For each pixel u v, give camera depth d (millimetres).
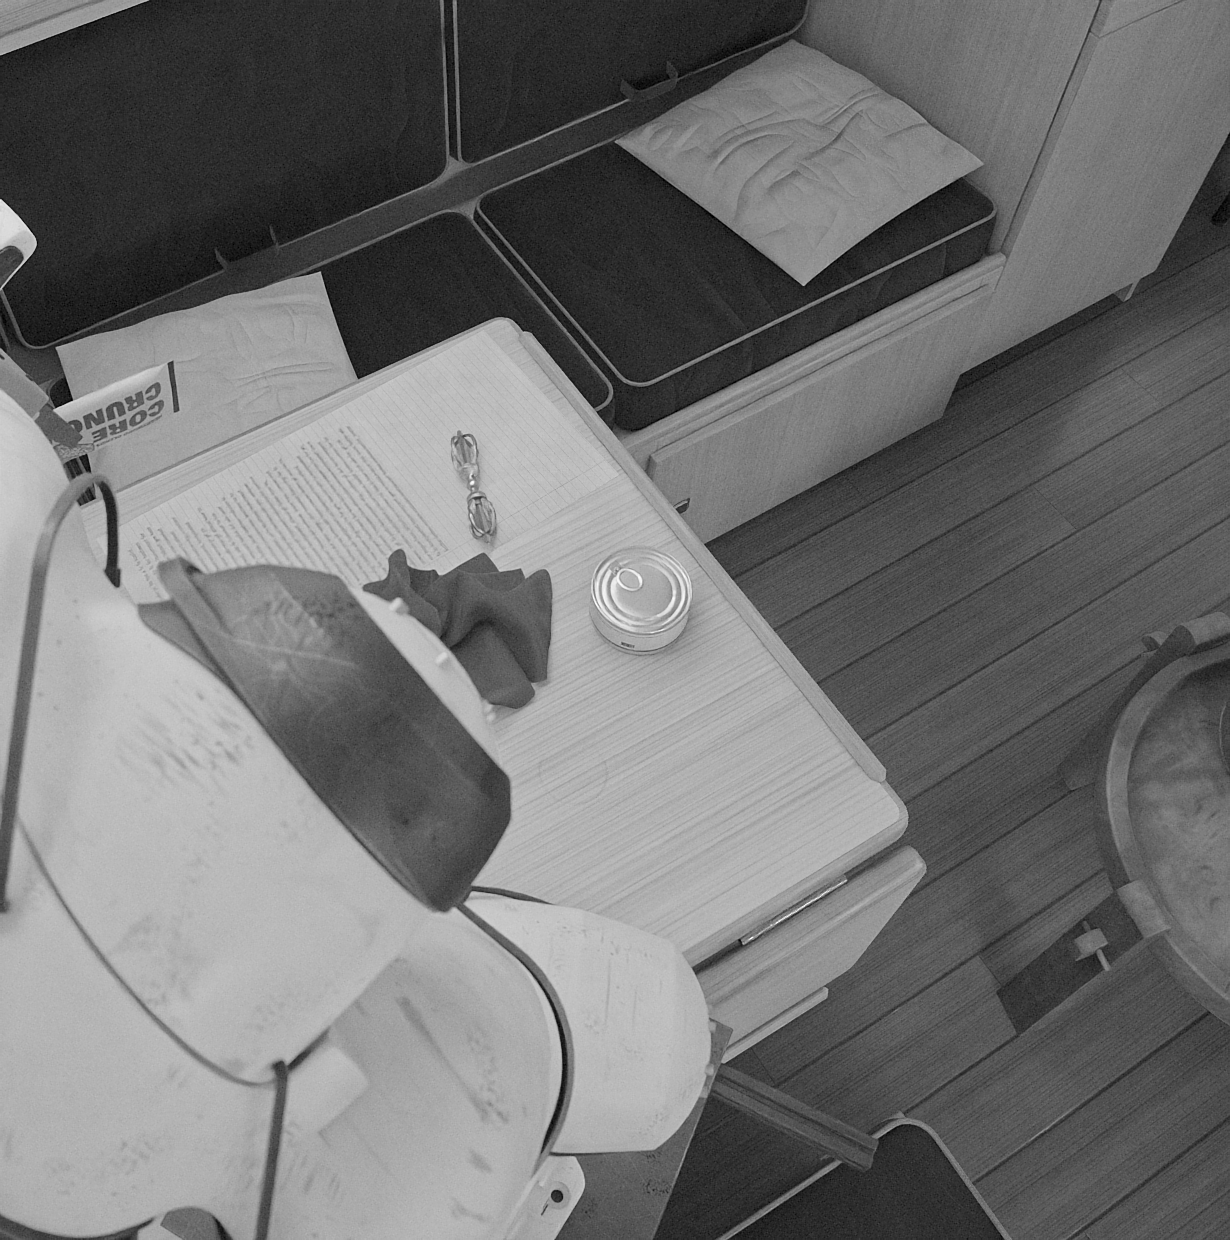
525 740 1109
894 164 1782
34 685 356
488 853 357
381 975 395
